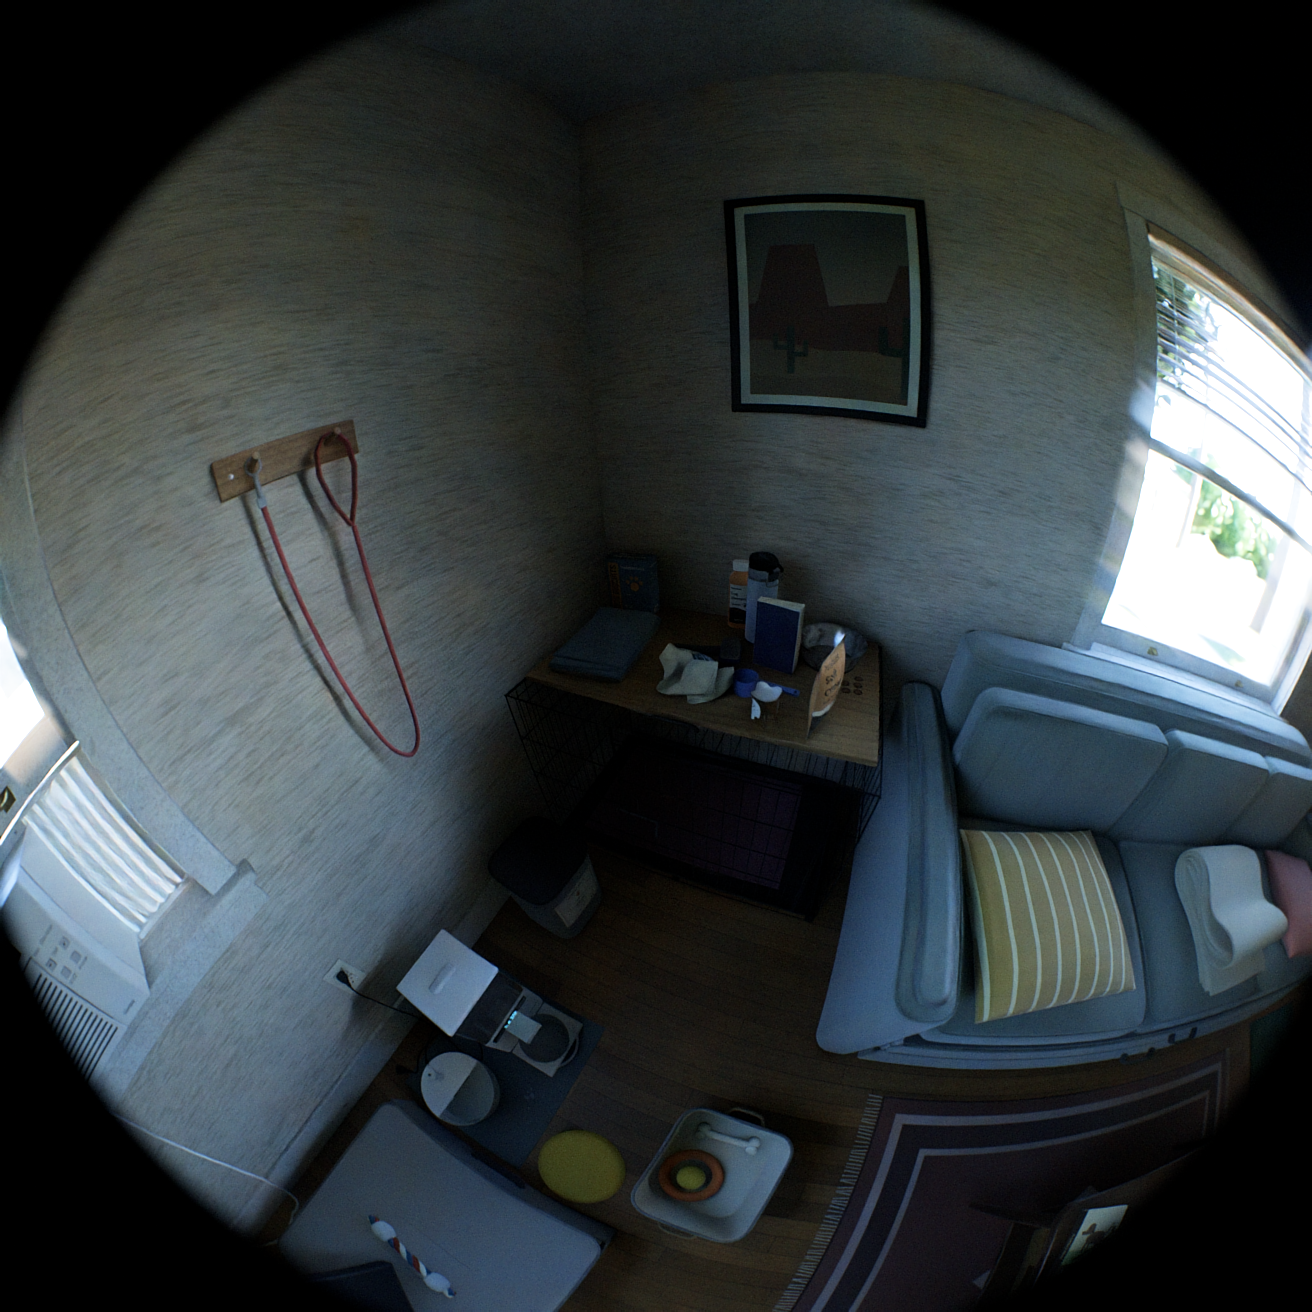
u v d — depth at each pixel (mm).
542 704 1200
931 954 457
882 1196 326
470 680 913
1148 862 523
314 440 429
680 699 932
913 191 419
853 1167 424
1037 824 755
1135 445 493
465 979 634
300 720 524
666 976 941
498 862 952
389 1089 551
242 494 355
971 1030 416
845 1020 567
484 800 1017
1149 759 531
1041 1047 375
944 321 608
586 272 835
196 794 333
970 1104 470
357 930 630
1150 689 609
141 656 244
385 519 617
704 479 1097
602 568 1361
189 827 307
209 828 349
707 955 989
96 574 155
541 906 877
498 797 1071
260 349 283
